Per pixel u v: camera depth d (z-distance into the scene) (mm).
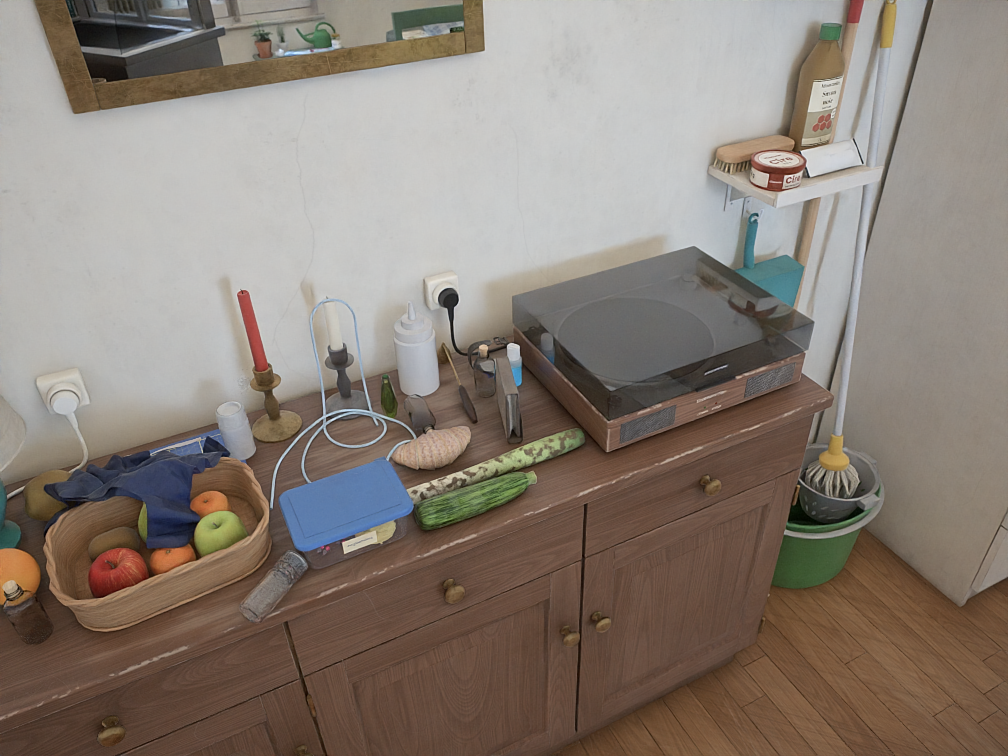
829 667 1952
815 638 2020
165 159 1173
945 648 1986
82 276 1207
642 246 1691
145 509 1137
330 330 1342
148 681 1068
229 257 1295
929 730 1814
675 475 1373
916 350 1972
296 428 1392
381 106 1278
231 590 1113
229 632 1061
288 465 1323
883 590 2135
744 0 1484
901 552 2214
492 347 1593
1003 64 1584
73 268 1195
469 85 1327
